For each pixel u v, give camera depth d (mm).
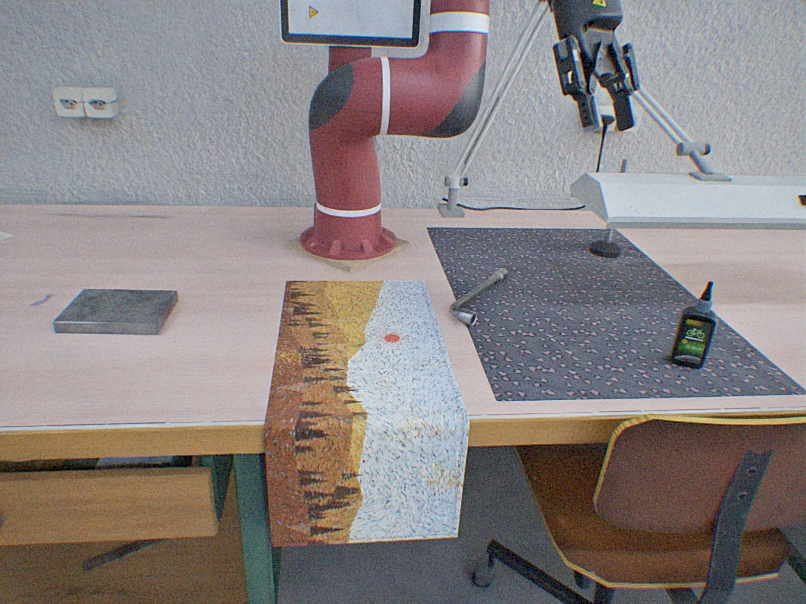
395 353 949
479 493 1730
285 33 1094
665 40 1510
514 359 949
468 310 1034
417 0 1093
